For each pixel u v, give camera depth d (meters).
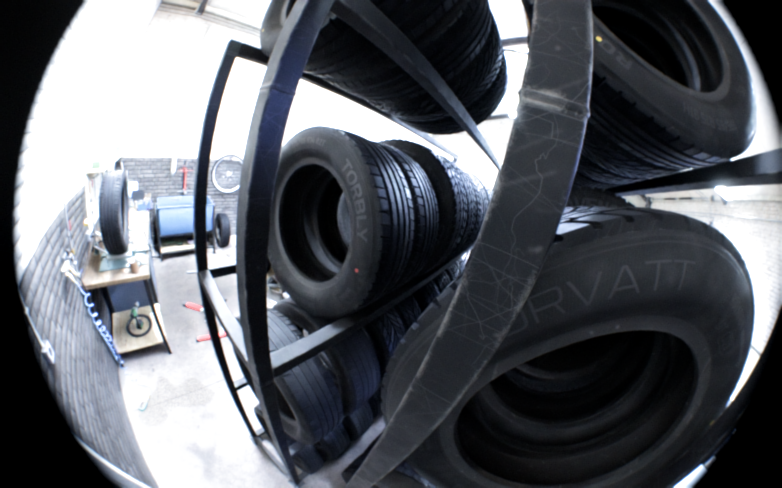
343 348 0.733
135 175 1.693
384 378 0.251
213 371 1.269
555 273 0.144
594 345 0.452
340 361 0.702
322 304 0.596
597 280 0.125
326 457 0.867
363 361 0.763
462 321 0.128
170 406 0.711
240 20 2.009
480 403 0.372
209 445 0.658
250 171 0.234
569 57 0.081
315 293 0.629
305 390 0.543
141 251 1.018
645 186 0.469
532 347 0.173
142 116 1.486
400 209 0.542
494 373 0.195
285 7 0.412
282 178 0.685
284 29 0.197
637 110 0.181
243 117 3.023
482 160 7.956
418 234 0.650
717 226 1.337
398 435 0.166
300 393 0.526
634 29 0.284
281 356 0.405
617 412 0.214
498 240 0.115
